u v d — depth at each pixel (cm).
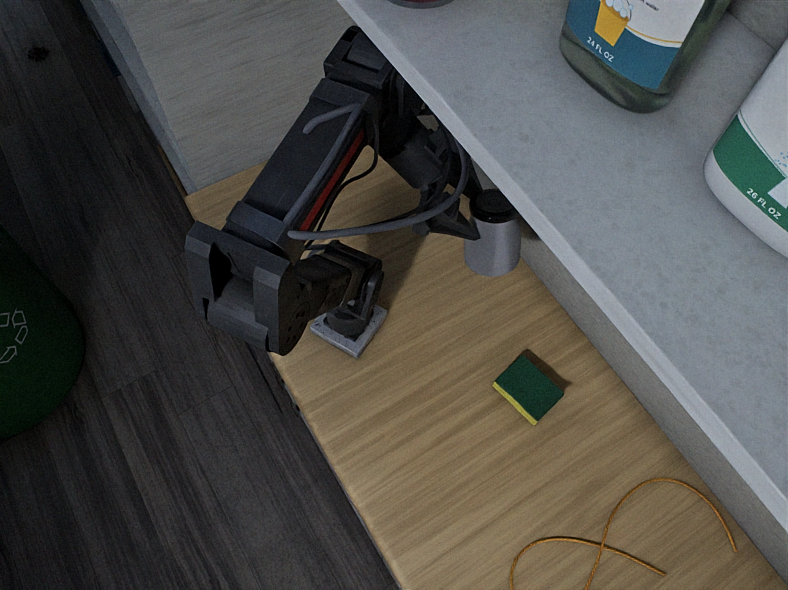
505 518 76.3
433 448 80.2
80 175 212.9
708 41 44.1
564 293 88.2
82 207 206.6
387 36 43.3
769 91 30.7
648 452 80.6
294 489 165.4
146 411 174.4
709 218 36.6
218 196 98.3
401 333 87.8
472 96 40.8
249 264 47.4
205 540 158.7
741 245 35.8
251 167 101.1
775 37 43.6
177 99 87.2
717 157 35.7
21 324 146.2
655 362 33.3
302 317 53.1
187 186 145.2
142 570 154.9
